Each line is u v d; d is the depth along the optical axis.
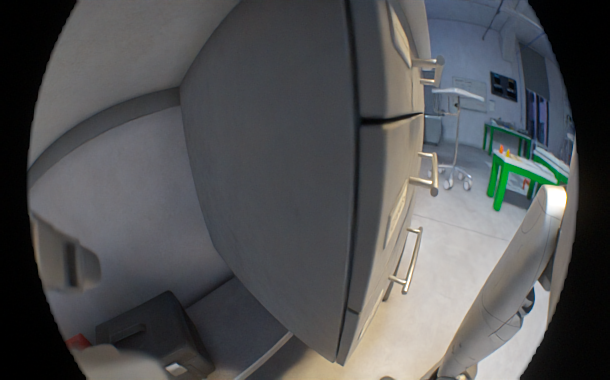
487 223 0.875
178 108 0.423
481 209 1.056
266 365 0.463
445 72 3.311
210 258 0.590
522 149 1.903
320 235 0.138
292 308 0.229
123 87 0.180
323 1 0.075
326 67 0.091
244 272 0.340
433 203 1.328
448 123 3.761
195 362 0.245
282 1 0.092
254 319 0.480
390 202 0.117
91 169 0.216
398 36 0.086
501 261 0.099
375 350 0.473
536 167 0.472
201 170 0.343
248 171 0.188
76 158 0.160
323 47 0.088
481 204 1.119
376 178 0.095
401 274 0.782
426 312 0.543
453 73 3.137
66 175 0.126
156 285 0.411
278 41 0.107
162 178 0.422
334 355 0.200
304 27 0.090
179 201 0.477
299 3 0.085
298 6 0.086
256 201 0.195
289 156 0.135
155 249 0.415
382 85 0.077
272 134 0.142
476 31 1.964
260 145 0.158
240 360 0.344
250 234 0.239
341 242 0.124
